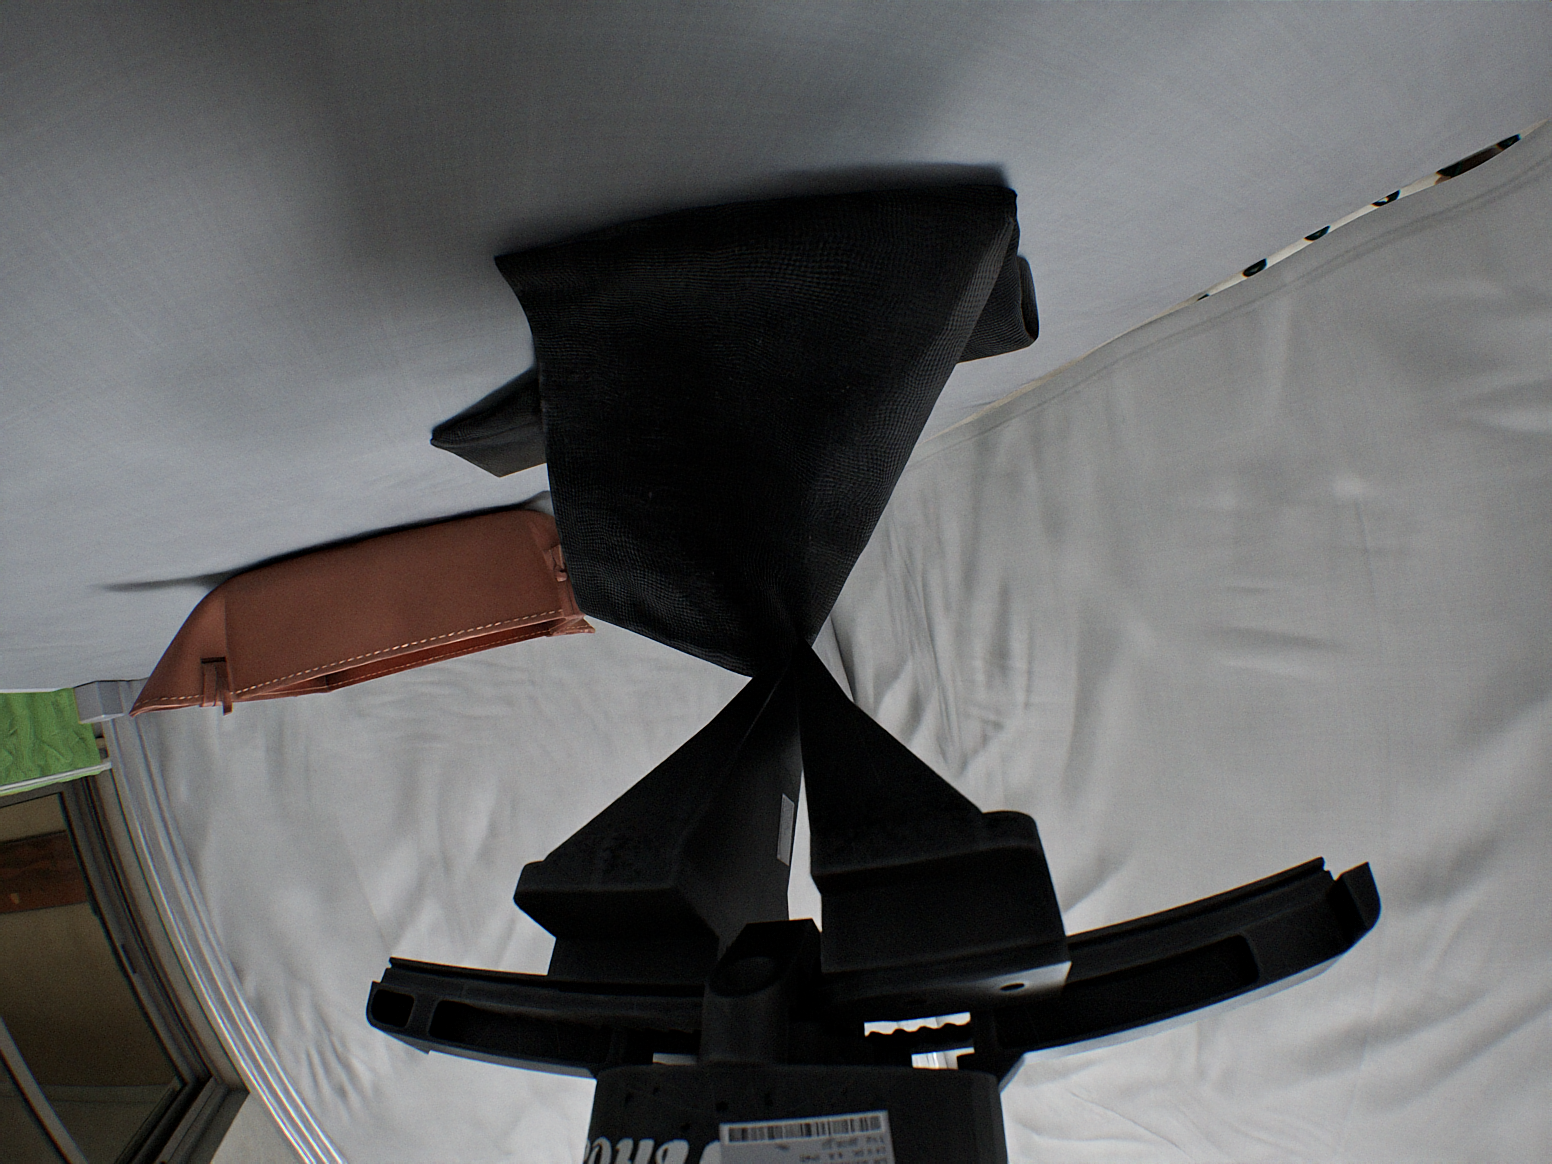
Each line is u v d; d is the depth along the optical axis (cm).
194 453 10.2
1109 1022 6.5
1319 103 7.1
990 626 34.2
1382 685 15.4
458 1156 35.9
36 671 19.2
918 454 36.2
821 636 51.3
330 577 19.8
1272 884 6.8
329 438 12.5
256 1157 92.5
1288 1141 17.0
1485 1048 9.0
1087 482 26.5
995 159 9.2
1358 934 5.2
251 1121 101.4
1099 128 8.4
